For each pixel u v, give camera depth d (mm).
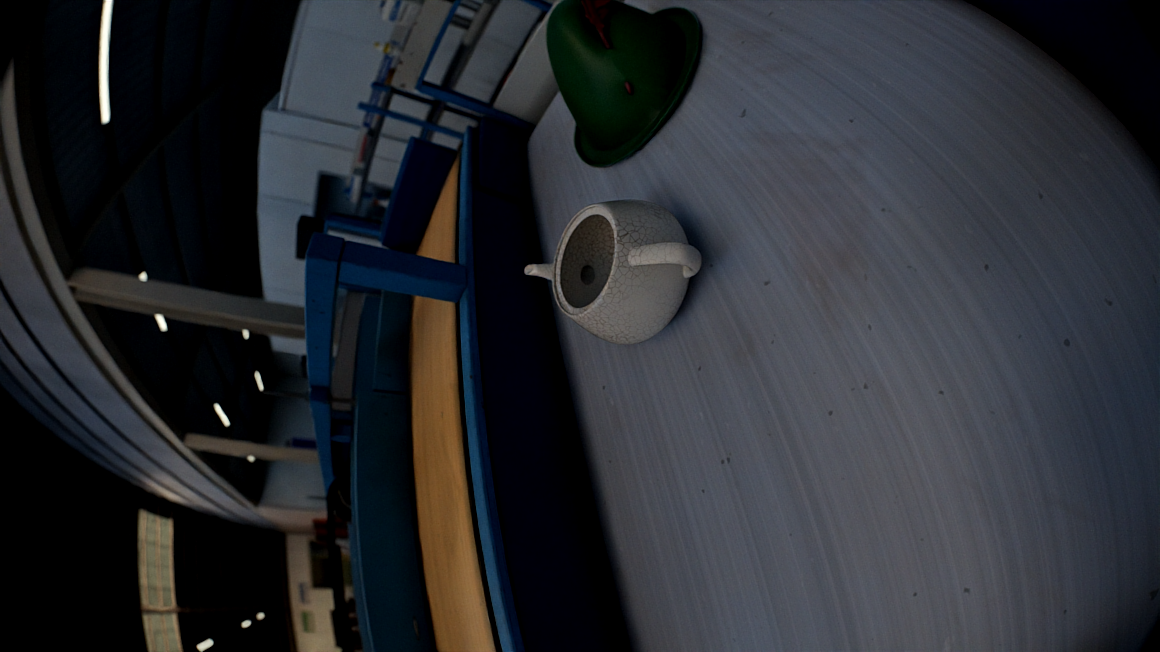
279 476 11674
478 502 323
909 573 134
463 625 327
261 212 3777
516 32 3077
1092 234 68
